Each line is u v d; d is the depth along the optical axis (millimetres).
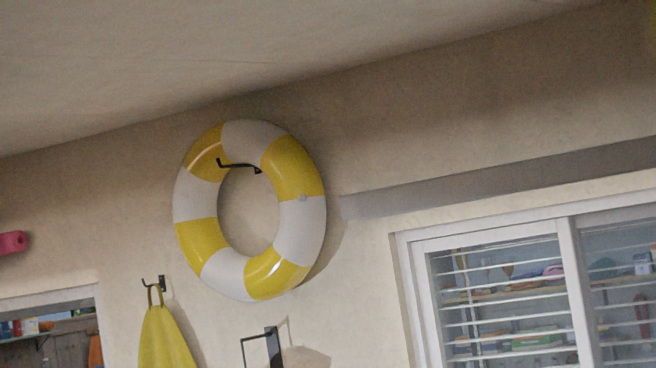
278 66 3205
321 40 2925
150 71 2968
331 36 2894
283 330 3608
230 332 3714
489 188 3152
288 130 3567
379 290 3426
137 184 3886
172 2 2274
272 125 3495
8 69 2656
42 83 2892
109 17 2313
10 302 4241
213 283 3573
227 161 3552
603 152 2985
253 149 3469
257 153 3462
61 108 3315
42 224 4120
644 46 2992
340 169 3477
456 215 3287
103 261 3979
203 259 3586
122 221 3927
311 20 2661
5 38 2348
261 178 3626
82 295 4057
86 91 3106
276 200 3601
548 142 3137
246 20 2548
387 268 3409
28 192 4148
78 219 4030
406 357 3390
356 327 3472
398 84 3364
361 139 3436
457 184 3201
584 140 3085
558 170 3049
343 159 3470
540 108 3145
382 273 3419
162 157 3826
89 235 4007
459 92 3266
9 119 3359
